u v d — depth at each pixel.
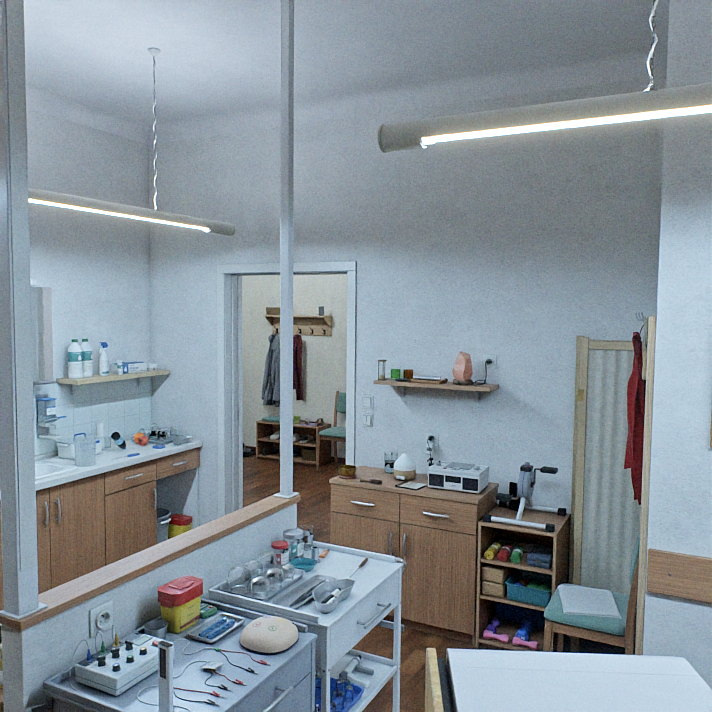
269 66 3.736
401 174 4.190
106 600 1.968
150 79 3.970
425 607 3.829
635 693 1.315
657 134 3.528
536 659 1.439
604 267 3.685
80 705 1.684
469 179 3.997
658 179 3.539
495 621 3.823
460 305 4.067
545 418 3.876
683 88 1.496
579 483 3.568
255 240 4.714
